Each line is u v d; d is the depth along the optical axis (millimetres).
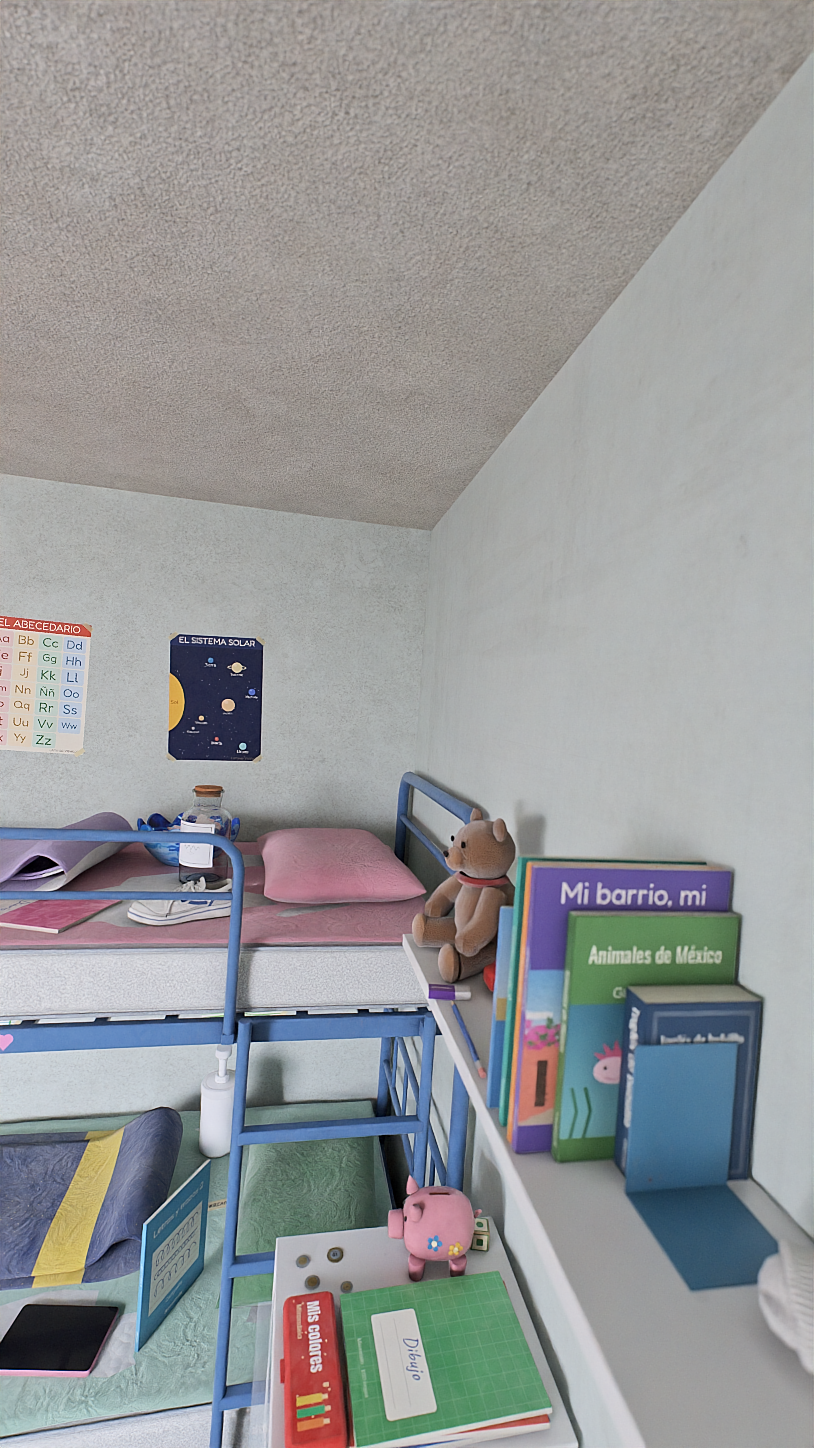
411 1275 1037
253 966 1212
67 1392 1245
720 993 573
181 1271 1435
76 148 754
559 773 1032
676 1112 547
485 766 1425
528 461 1272
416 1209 1037
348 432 1459
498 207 792
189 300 1019
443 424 1385
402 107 672
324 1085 2218
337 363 1171
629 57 609
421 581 2202
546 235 831
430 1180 1493
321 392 1283
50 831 1101
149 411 1428
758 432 627
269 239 873
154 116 705
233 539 2072
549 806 1063
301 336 1094
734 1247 494
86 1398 1236
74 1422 1207
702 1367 403
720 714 654
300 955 1233
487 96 655
